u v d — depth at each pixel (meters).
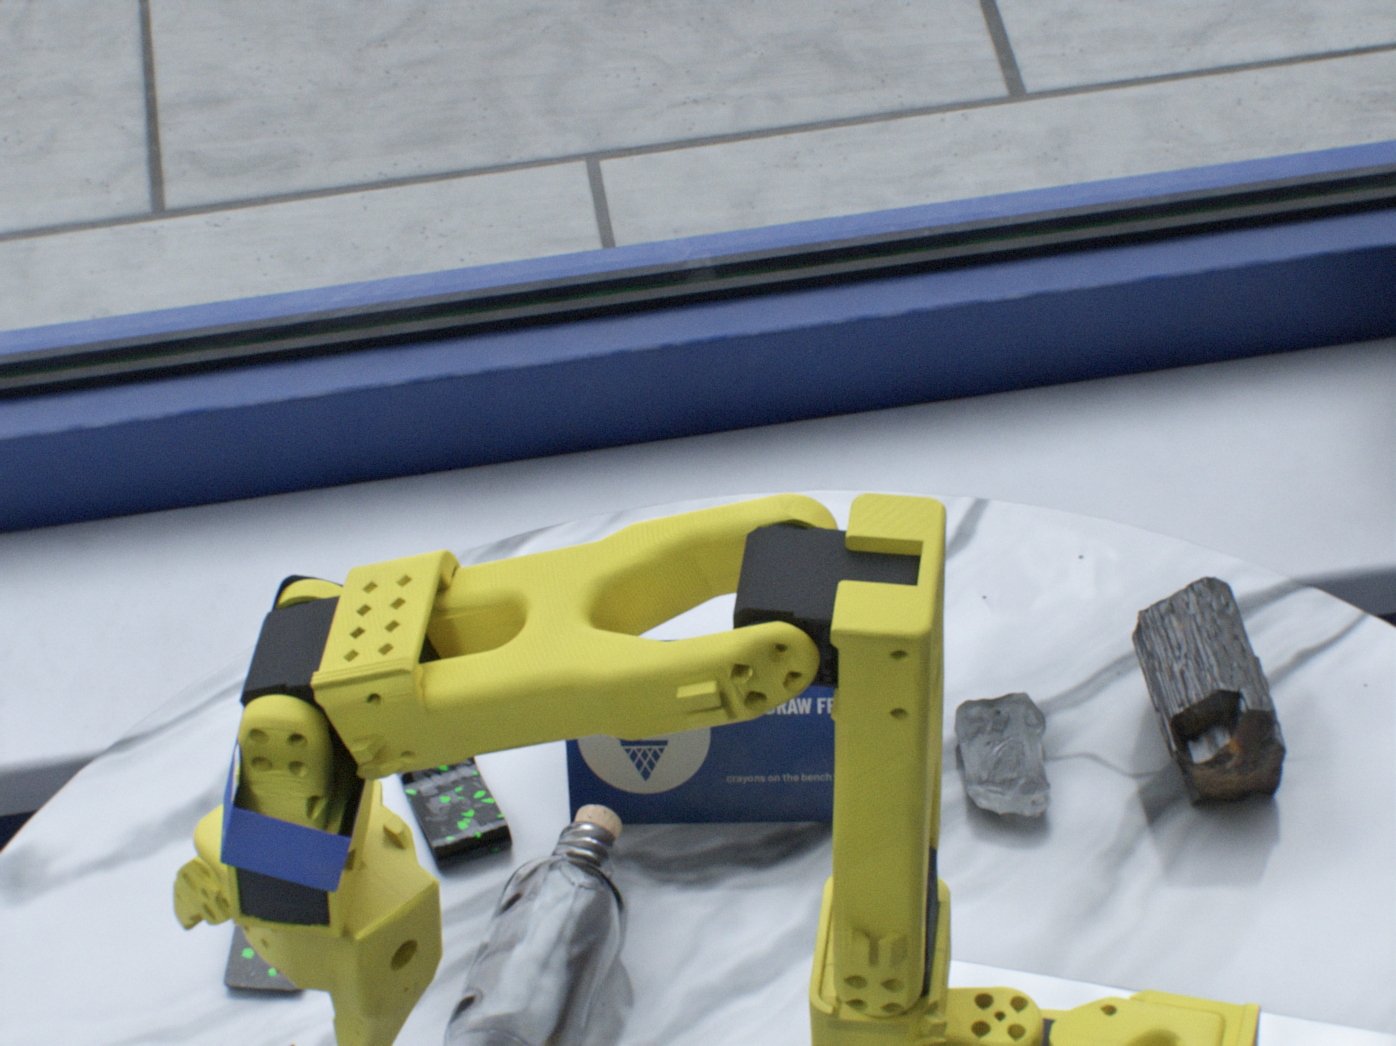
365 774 1.001
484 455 1.655
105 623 1.598
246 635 1.589
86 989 1.212
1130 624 1.300
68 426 1.612
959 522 1.340
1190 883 1.218
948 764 1.260
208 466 1.636
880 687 0.953
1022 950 1.203
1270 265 1.646
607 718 0.968
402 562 1.009
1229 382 1.665
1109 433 1.646
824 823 1.245
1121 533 1.332
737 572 0.991
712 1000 1.195
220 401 1.617
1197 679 1.222
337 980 1.060
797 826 1.244
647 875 1.233
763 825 1.245
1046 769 1.256
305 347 1.630
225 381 1.626
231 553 1.624
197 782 1.273
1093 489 1.622
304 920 1.032
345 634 0.997
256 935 1.063
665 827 1.247
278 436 1.630
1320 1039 1.157
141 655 1.584
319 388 1.619
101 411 1.617
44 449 1.616
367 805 1.051
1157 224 1.656
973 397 1.668
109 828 1.260
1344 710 1.267
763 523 0.980
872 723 0.962
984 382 1.668
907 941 1.009
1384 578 1.584
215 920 1.079
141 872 1.246
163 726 1.291
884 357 1.649
